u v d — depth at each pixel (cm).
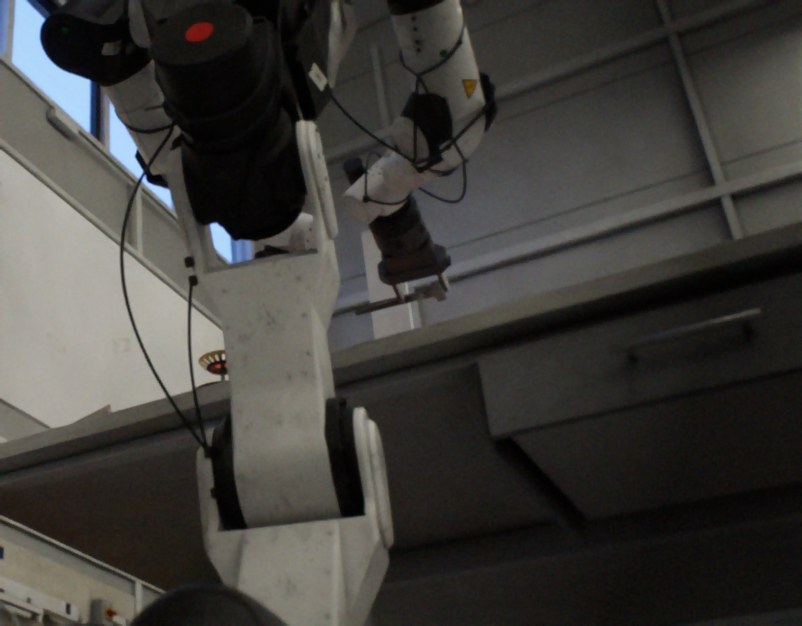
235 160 130.0
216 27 124.0
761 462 161.1
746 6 855.0
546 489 169.8
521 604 272.6
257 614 81.2
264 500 126.5
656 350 142.7
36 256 263.6
